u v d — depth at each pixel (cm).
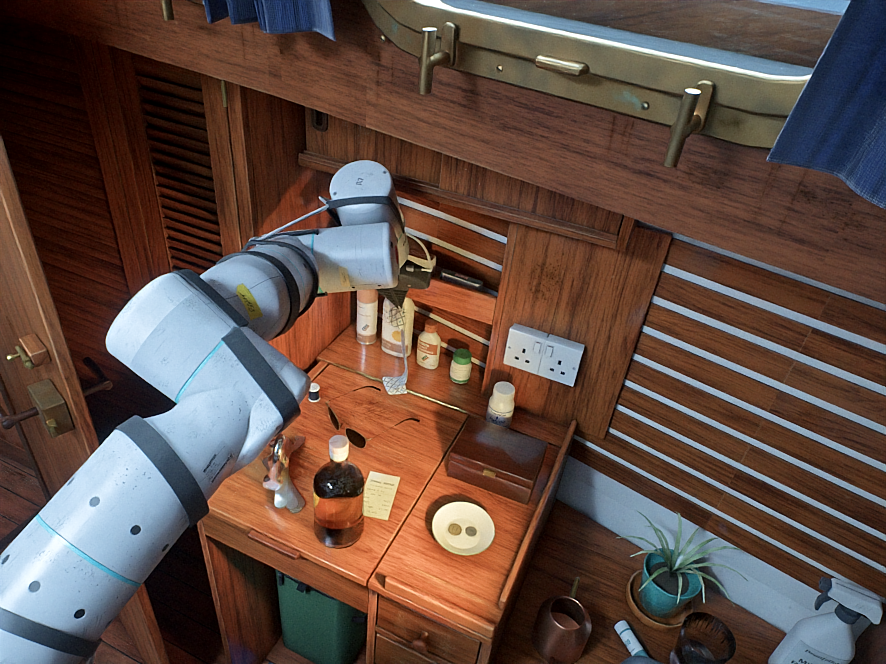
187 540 182.7
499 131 55.5
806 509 111.7
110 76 104.5
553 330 122.7
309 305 85.3
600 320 117.3
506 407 126.6
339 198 95.2
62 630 48.2
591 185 52.5
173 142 107.4
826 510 110.1
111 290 136.1
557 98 51.0
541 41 47.7
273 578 153.4
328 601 143.7
